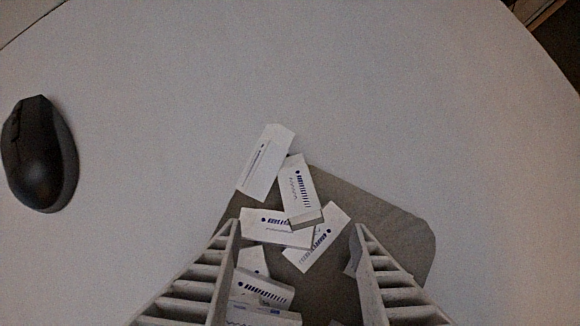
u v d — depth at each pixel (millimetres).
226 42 225
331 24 239
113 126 200
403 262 188
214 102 211
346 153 208
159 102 208
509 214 206
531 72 253
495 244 199
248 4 238
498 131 226
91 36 220
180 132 203
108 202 186
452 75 237
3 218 173
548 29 1302
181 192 192
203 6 235
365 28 241
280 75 220
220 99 211
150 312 83
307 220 159
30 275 165
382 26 244
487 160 217
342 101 219
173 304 84
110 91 207
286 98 216
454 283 189
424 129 219
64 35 219
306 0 245
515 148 224
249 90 215
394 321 86
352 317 178
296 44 230
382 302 87
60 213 180
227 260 104
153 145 199
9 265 165
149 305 82
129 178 191
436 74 235
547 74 256
